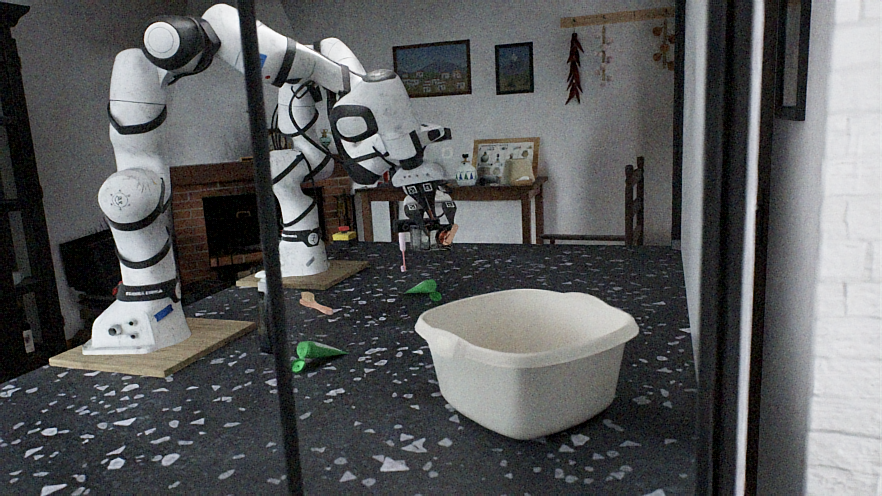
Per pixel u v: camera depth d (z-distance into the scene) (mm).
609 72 4638
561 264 2032
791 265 1349
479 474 872
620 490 818
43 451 1004
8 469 955
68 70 4072
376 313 1625
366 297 1778
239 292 1908
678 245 2147
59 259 4026
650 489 816
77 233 4149
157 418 1098
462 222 5234
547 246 2313
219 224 5319
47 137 3937
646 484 828
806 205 1218
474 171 4575
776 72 1461
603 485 831
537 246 2323
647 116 4610
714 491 551
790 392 1343
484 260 2147
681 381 1128
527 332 1204
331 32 5292
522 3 4746
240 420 1073
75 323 4143
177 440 1016
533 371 896
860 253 1108
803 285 1237
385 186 4779
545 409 926
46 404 1181
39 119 3885
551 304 1178
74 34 4111
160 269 1401
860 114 1071
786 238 1405
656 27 4403
